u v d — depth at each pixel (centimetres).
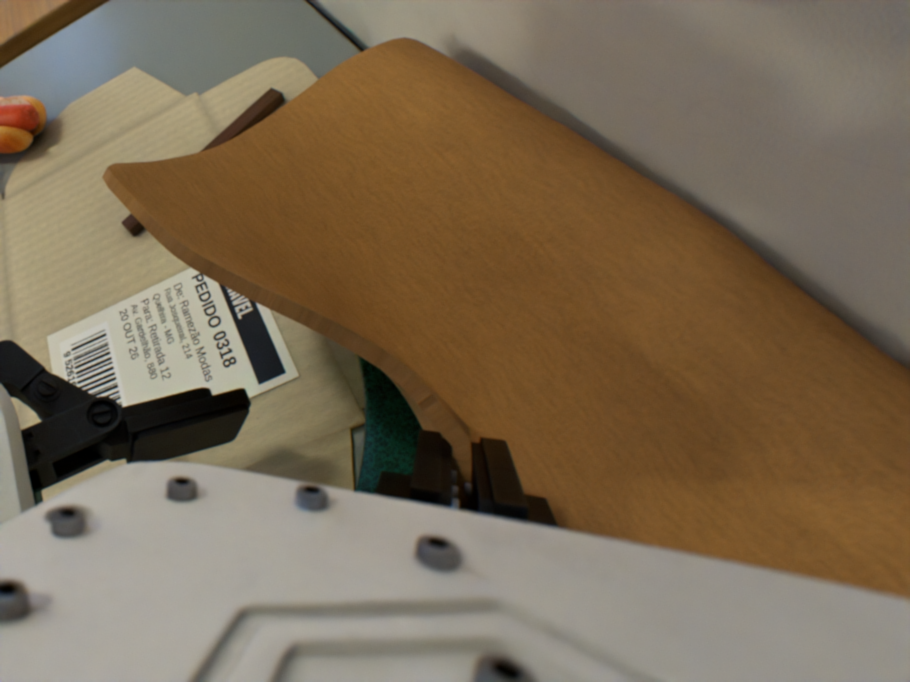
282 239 17.1
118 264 29.8
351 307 16.1
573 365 12.4
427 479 8.5
